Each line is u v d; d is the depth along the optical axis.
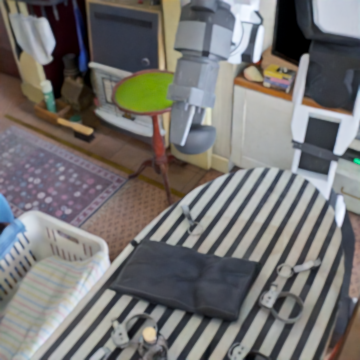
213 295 0.595
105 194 1.914
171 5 1.535
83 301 0.641
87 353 0.574
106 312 0.625
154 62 1.748
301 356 0.553
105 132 2.279
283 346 0.568
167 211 0.778
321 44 0.872
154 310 0.624
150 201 1.875
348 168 1.590
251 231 0.732
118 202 1.880
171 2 1.526
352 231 1.468
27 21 1.841
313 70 0.934
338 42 0.827
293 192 0.797
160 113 1.483
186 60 0.571
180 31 0.577
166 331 0.596
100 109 2.111
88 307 0.632
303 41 1.482
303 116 0.935
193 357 0.564
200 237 0.729
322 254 0.684
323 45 0.868
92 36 1.879
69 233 1.471
